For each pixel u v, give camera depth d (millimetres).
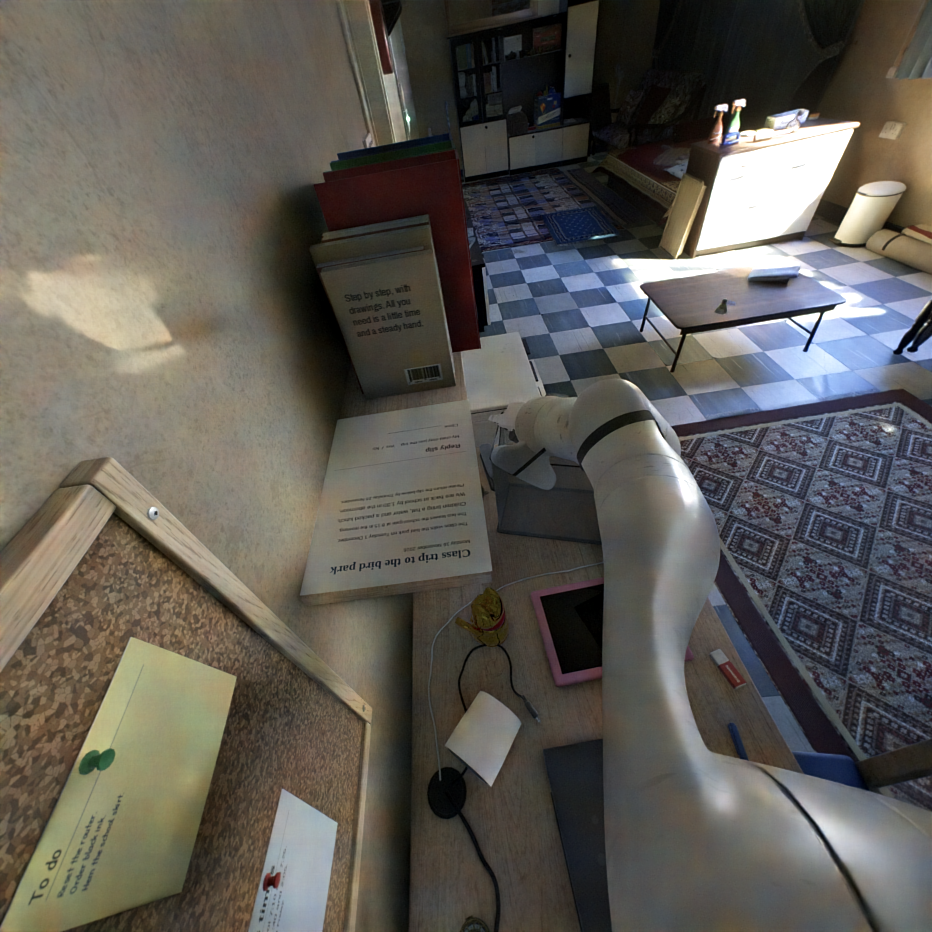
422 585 448
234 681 305
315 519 524
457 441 592
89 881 196
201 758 265
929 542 1626
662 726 138
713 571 227
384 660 723
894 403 2139
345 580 459
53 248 232
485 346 1530
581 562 947
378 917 546
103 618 215
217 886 269
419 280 562
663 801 123
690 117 5129
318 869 388
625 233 4213
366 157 665
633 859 126
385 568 464
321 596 451
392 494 539
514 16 5309
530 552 983
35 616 180
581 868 594
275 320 491
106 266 264
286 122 628
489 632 804
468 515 499
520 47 5701
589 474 331
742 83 4455
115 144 289
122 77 308
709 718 713
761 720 703
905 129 3144
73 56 270
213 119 421
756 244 3596
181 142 362
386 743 668
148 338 288
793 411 2190
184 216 349
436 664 834
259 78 554
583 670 775
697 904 104
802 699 1327
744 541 1721
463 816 663
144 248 298
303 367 556
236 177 448
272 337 477
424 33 5689
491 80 5843
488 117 5995
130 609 231
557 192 5505
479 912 597
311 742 407
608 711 174
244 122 488
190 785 255
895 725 1265
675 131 4735
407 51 5793
